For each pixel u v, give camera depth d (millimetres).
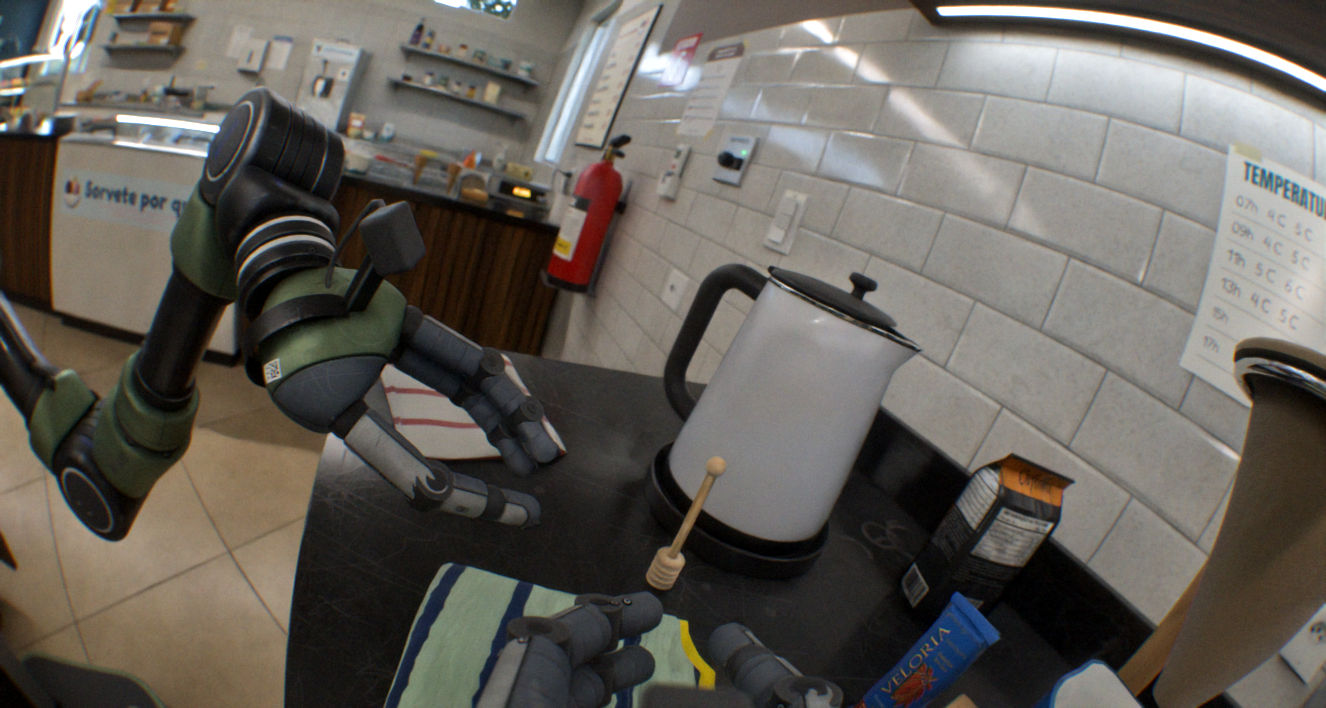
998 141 519
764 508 344
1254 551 61
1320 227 129
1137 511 318
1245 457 82
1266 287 207
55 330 730
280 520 1008
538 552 295
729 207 1048
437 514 285
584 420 488
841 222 760
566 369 588
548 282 1573
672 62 1483
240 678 546
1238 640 53
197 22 1870
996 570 321
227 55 2235
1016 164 496
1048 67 443
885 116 698
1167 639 126
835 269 758
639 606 150
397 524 260
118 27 1220
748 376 350
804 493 344
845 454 347
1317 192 125
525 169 2159
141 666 353
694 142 1242
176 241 160
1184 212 299
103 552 466
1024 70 476
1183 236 302
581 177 1476
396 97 3262
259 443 1200
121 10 1077
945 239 587
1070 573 351
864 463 622
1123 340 365
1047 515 308
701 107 1244
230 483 989
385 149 2938
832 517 481
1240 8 121
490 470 353
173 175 970
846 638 309
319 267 177
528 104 3820
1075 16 359
